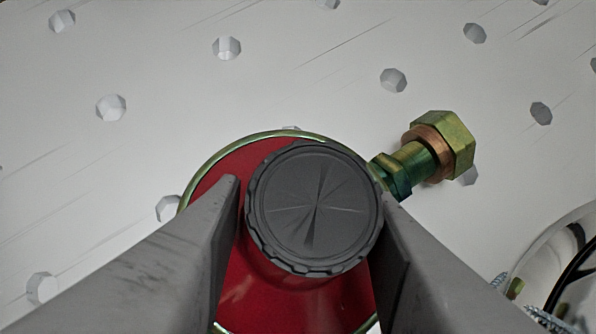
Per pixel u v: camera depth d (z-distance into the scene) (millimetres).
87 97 180
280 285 124
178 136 180
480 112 201
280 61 196
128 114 180
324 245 101
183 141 179
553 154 199
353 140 188
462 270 82
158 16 197
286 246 100
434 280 78
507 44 216
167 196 172
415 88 201
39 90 179
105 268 70
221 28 198
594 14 233
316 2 221
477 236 181
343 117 191
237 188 117
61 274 157
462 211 184
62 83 181
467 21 218
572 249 171
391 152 189
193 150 179
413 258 86
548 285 164
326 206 104
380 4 214
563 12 230
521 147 198
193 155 178
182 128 181
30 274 156
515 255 181
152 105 183
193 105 185
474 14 220
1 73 179
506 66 212
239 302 130
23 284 154
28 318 55
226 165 146
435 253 88
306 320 130
